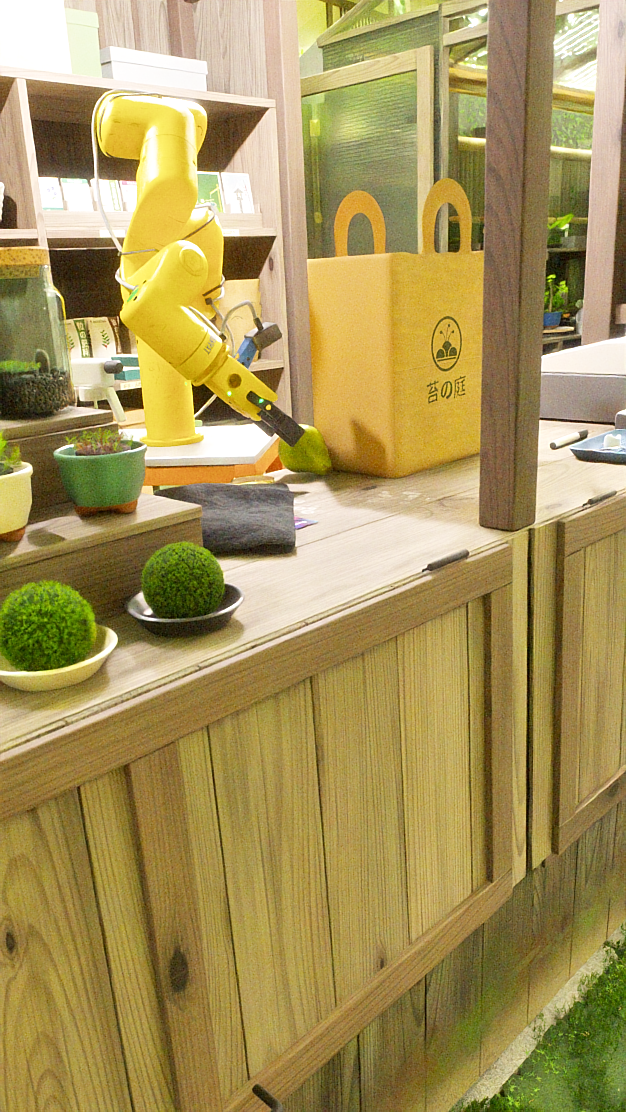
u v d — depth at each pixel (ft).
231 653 2.431
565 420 5.787
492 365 3.250
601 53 6.143
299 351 9.039
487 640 3.293
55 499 2.997
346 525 3.623
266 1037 2.818
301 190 8.621
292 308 8.893
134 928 2.351
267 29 8.168
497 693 3.374
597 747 4.170
